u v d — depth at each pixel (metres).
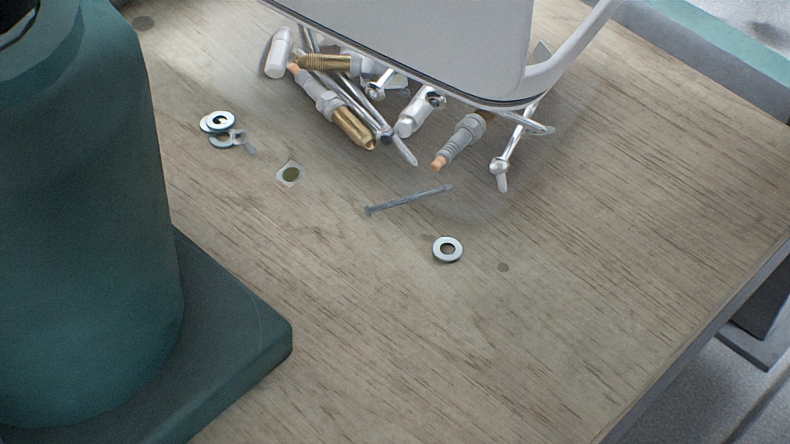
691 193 0.647
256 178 0.638
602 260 0.615
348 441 0.543
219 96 0.675
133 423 0.513
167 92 0.675
